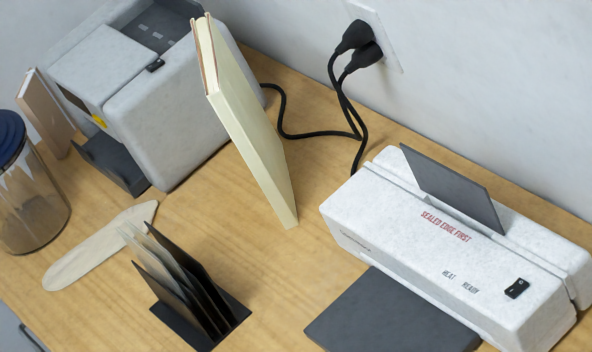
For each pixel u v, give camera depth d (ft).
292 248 5.736
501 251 4.880
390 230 5.183
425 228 5.116
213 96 5.282
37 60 6.547
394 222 5.205
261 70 6.746
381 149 5.965
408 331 5.065
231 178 6.230
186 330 5.612
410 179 5.348
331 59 5.492
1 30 6.879
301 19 6.126
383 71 5.802
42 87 6.767
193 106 6.175
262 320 5.500
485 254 4.901
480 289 4.790
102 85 6.131
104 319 5.879
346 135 6.078
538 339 4.717
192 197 6.243
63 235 6.422
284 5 6.167
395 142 5.962
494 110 5.189
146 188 6.399
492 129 5.333
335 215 5.366
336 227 5.418
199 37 5.621
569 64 4.449
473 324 4.949
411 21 5.203
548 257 4.775
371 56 5.567
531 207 5.359
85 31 6.544
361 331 5.158
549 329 4.737
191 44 6.083
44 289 6.183
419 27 5.185
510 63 4.792
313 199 5.906
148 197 6.372
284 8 6.196
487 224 4.966
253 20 6.658
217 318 5.560
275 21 6.418
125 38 6.344
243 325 5.522
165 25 6.472
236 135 5.432
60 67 6.392
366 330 5.152
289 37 6.426
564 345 4.808
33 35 7.011
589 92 4.477
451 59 5.165
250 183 6.151
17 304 6.189
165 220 6.201
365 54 5.561
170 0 6.428
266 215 5.952
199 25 5.688
